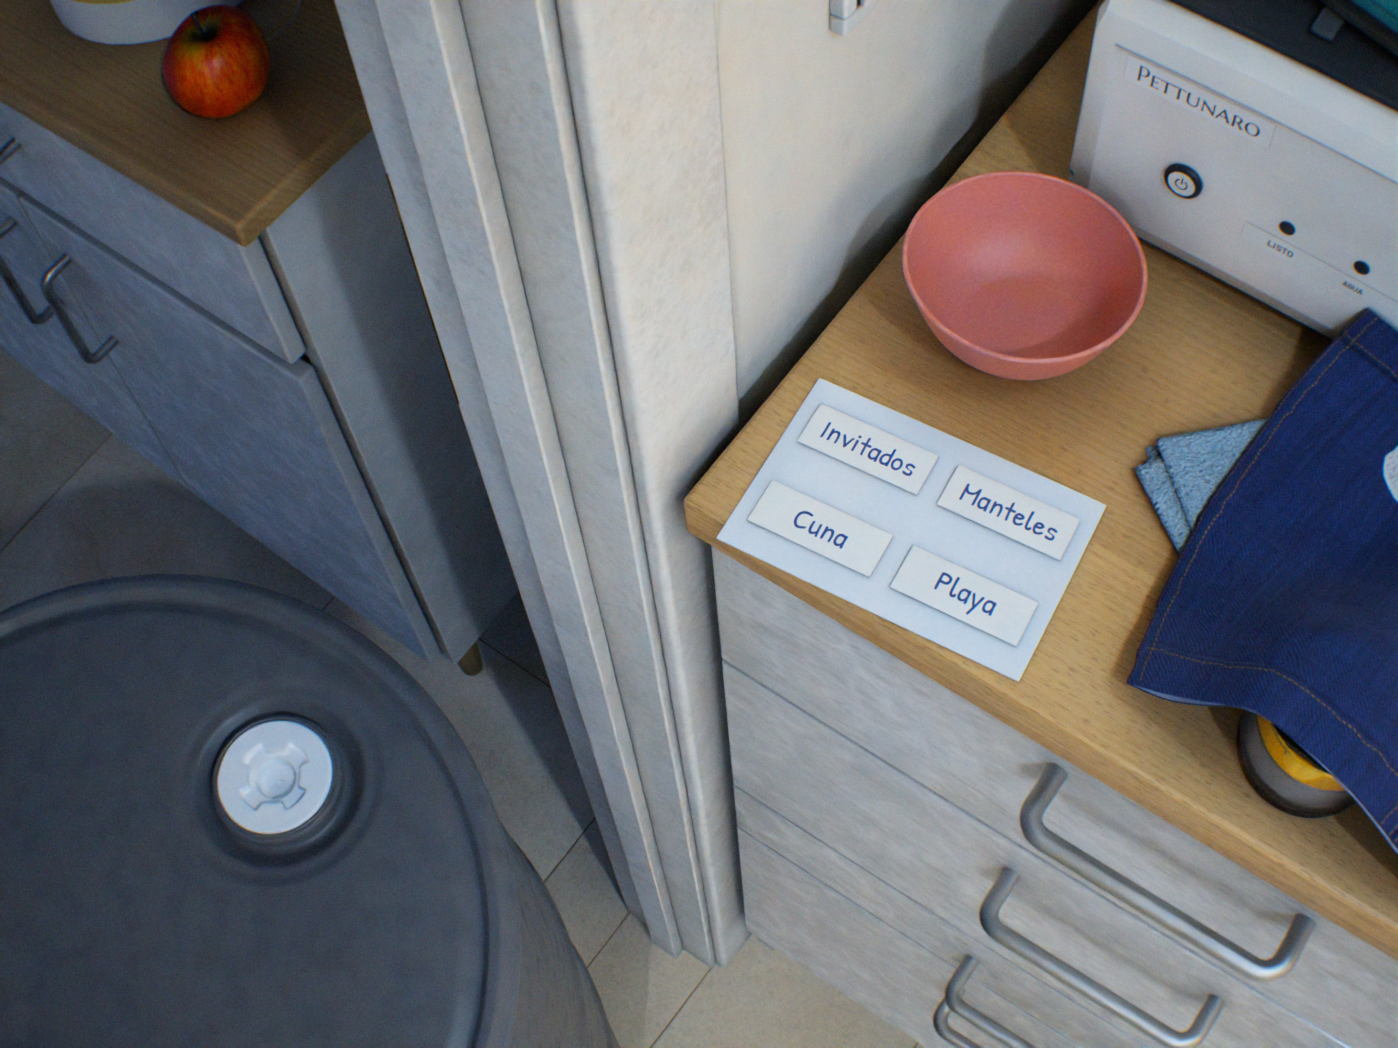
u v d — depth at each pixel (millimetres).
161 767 847
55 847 825
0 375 1927
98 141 978
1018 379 711
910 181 826
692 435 711
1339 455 694
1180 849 700
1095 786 707
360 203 1039
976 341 740
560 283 592
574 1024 984
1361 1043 737
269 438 1272
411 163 592
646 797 1119
